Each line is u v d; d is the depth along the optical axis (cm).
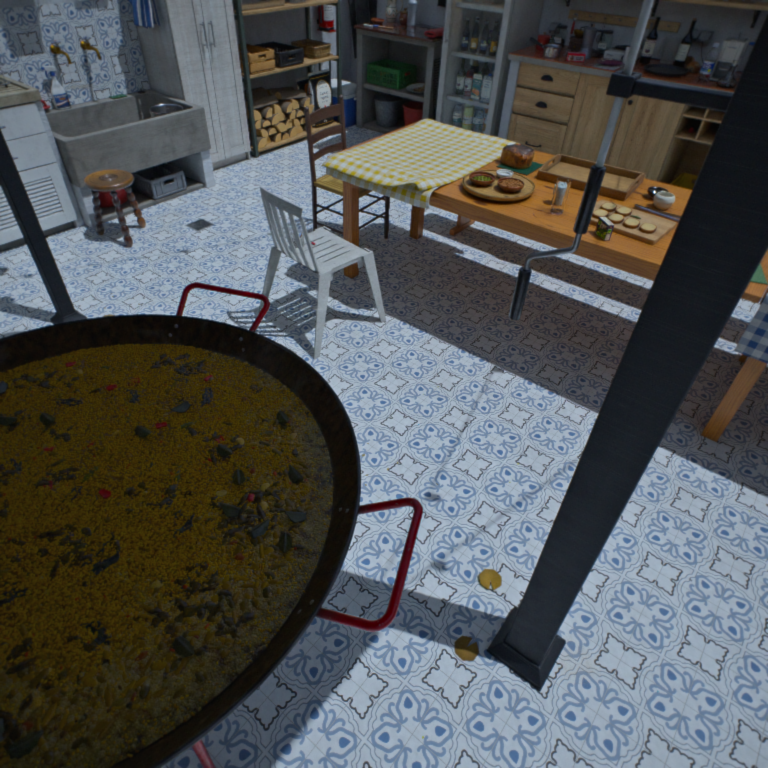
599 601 194.6
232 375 142.8
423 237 399.8
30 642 91.3
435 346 302.7
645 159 422.1
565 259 380.4
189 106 421.0
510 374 286.3
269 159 507.0
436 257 377.9
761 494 232.3
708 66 376.1
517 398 272.7
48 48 384.5
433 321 320.4
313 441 126.5
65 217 383.6
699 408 270.9
